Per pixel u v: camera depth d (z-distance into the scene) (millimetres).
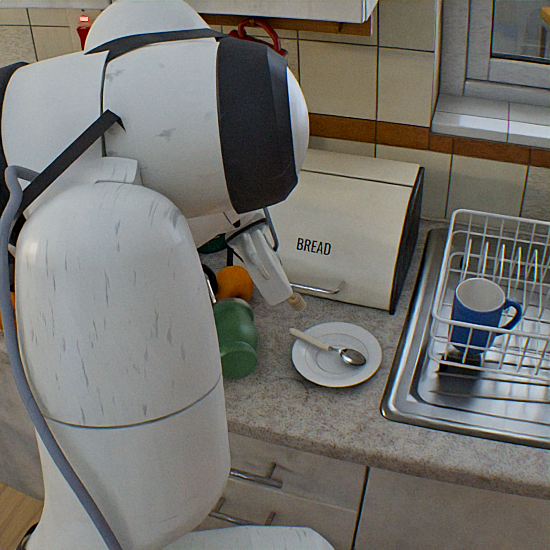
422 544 1016
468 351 1004
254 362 1050
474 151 1235
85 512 359
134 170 382
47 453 368
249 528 442
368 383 1027
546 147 1165
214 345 370
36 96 408
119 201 350
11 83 423
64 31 1530
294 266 1206
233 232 970
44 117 401
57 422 352
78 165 391
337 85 1304
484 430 899
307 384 1047
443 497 933
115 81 397
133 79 395
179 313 344
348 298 1176
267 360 1104
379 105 1283
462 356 1038
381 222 1146
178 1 497
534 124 1203
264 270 870
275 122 377
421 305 1147
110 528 348
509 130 1196
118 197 353
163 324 338
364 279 1149
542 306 1093
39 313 343
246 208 411
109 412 337
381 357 1043
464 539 964
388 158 1331
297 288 1219
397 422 952
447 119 1259
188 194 399
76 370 337
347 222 1170
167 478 350
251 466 1095
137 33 479
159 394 340
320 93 1330
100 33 494
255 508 1160
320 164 1274
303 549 413
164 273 340
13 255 974
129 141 389
